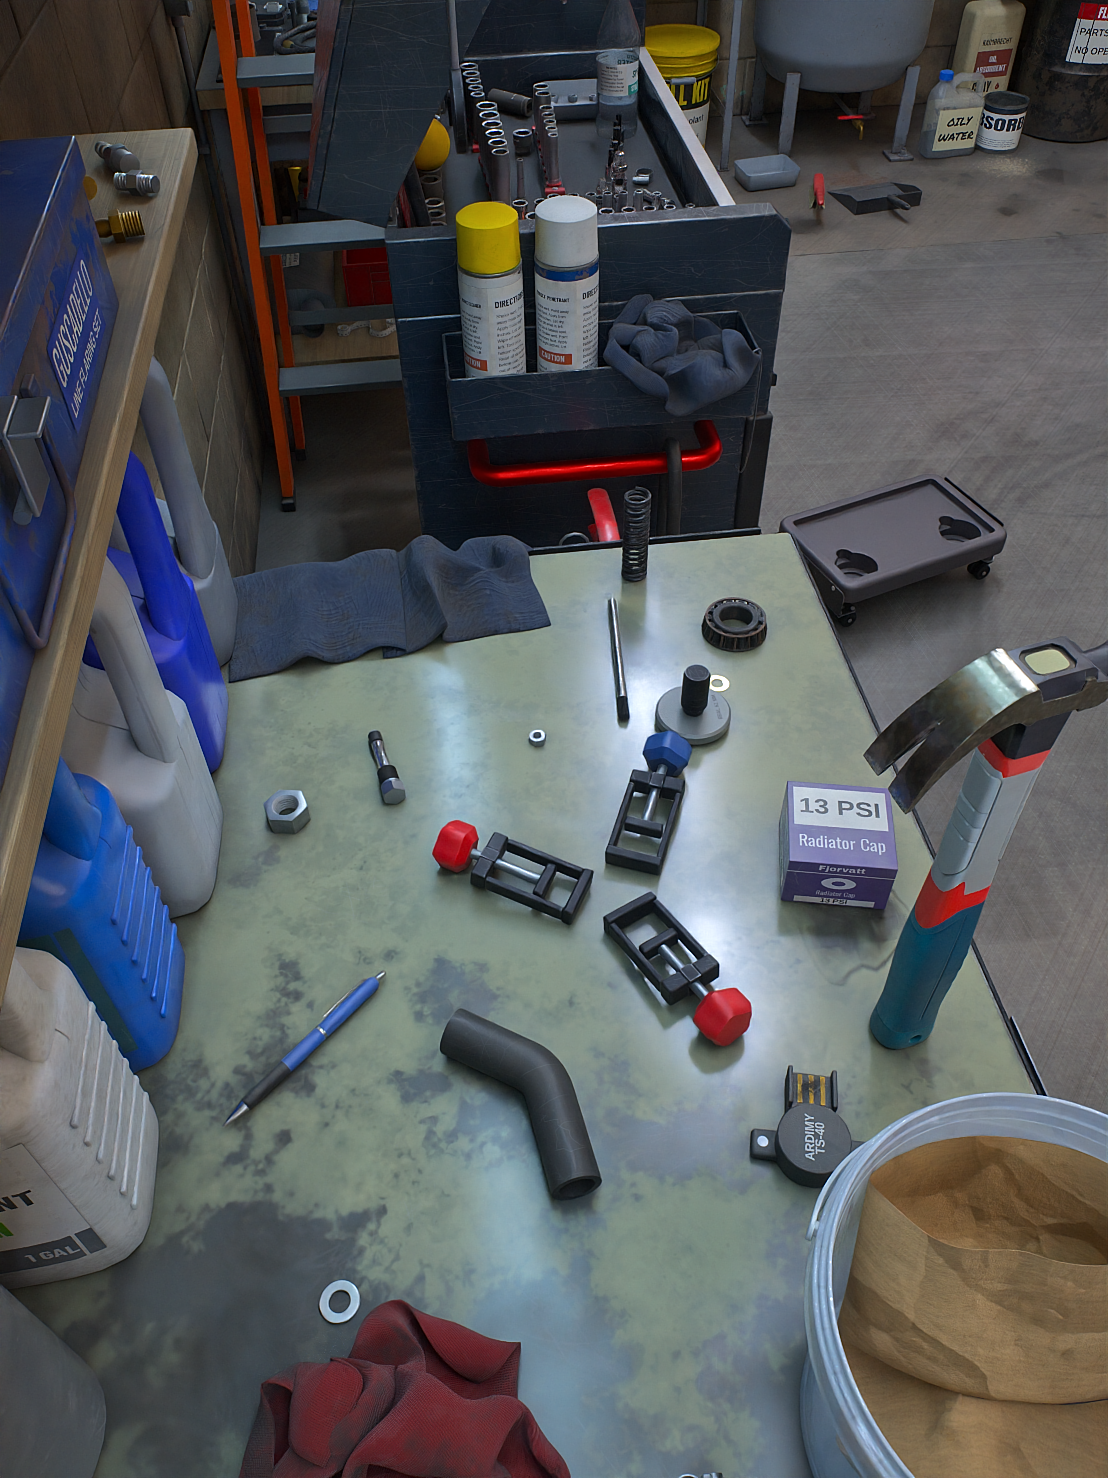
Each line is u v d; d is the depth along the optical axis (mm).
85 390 512
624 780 910
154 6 2148
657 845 865
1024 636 2423
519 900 819
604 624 1038
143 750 754
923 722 528
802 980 783
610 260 1248
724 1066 741
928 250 3687
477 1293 649
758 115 4452
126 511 774
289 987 787
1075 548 2623
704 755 927
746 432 1421
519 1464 582
